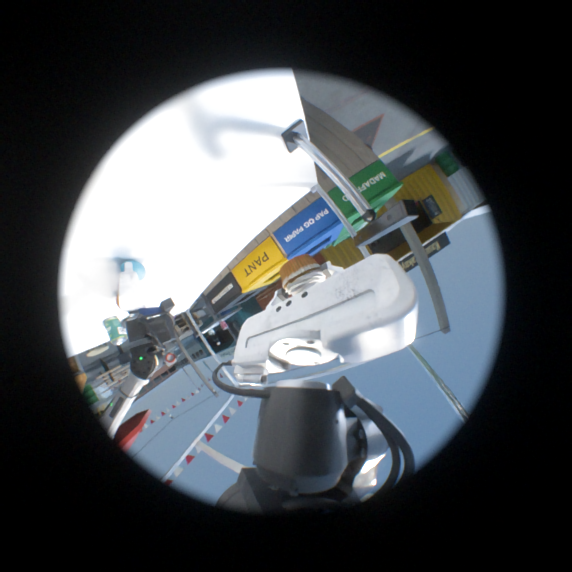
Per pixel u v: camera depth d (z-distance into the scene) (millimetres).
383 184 470
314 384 71
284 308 140
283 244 714
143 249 251
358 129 877
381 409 72
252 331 153
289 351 99
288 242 702
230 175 239
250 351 128
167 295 544
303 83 378
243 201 346
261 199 381
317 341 87
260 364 114
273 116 148
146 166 117
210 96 81
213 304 998
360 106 599
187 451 417
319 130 482
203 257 490
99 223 122
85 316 218
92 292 198
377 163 448
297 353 99
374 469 50
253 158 225
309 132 502
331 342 71
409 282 58
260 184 316
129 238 197
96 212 106
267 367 118
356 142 445
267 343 120
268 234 727
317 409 53
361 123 800
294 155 265
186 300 772
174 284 510
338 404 59
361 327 61
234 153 192
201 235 370
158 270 360
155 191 163
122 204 134
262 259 774
